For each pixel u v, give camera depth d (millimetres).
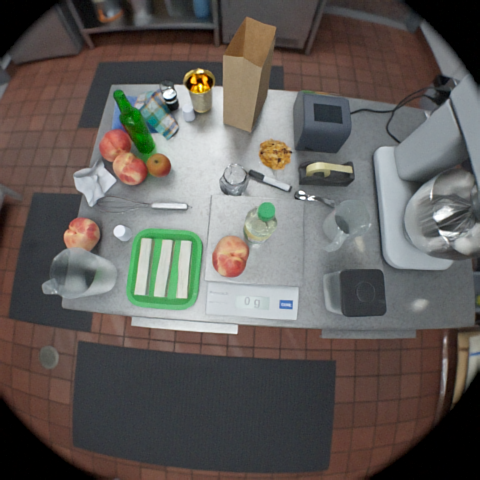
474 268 1566
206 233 692
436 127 537
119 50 2005
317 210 711
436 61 1904
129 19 1817
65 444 1274
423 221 527
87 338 1448
